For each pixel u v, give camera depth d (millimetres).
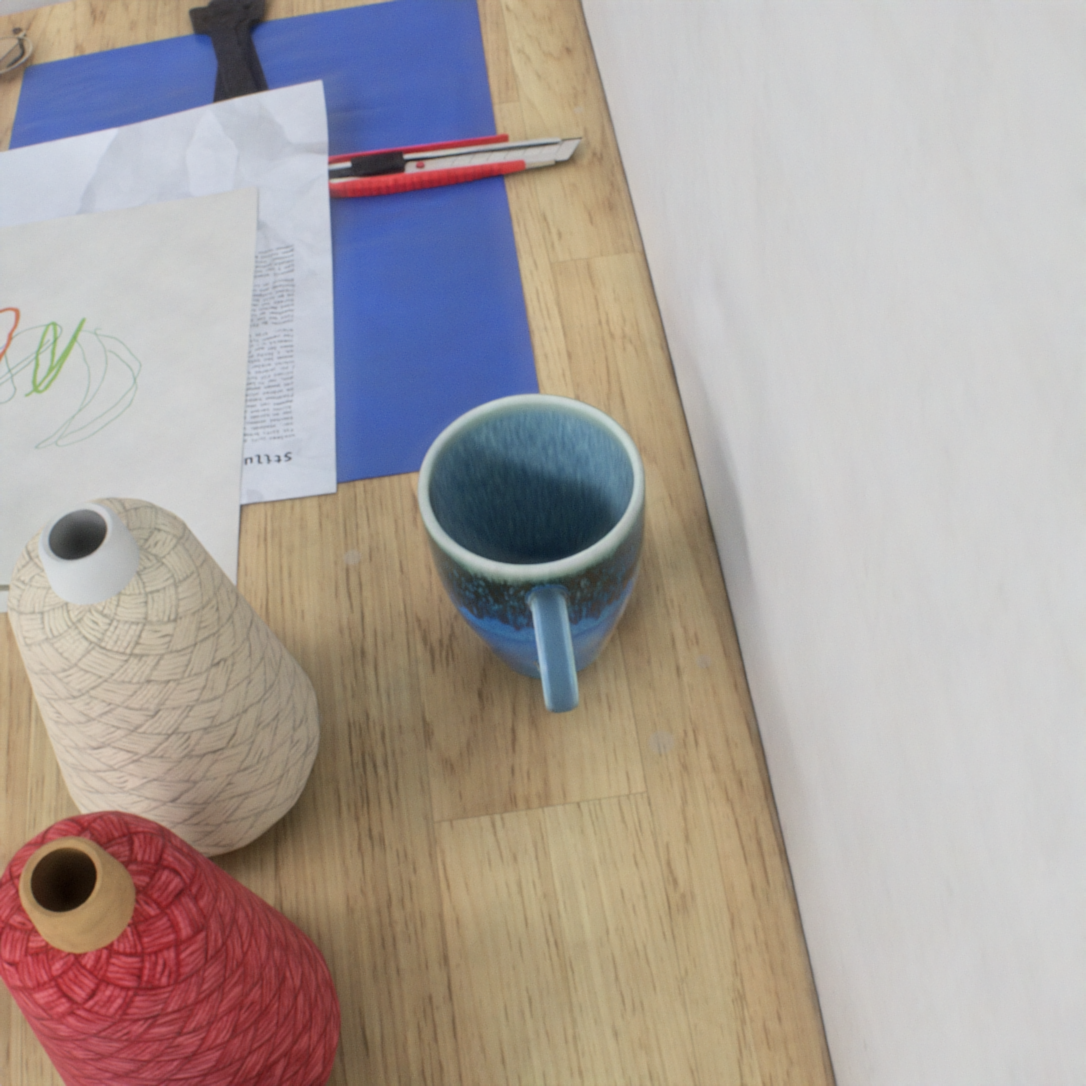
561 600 566
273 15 971
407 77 918
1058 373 237
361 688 669
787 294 450
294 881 617
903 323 327
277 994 506
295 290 813
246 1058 494
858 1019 495
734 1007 575
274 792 602
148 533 535
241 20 960
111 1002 439
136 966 442
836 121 355
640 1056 566
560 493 660
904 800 390
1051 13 211
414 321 795
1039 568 260
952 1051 365
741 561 632
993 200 254
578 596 587
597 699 659
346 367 779
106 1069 465
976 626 305
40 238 854
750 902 601
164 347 795
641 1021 574
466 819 630
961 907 343
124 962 442
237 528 723
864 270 353
